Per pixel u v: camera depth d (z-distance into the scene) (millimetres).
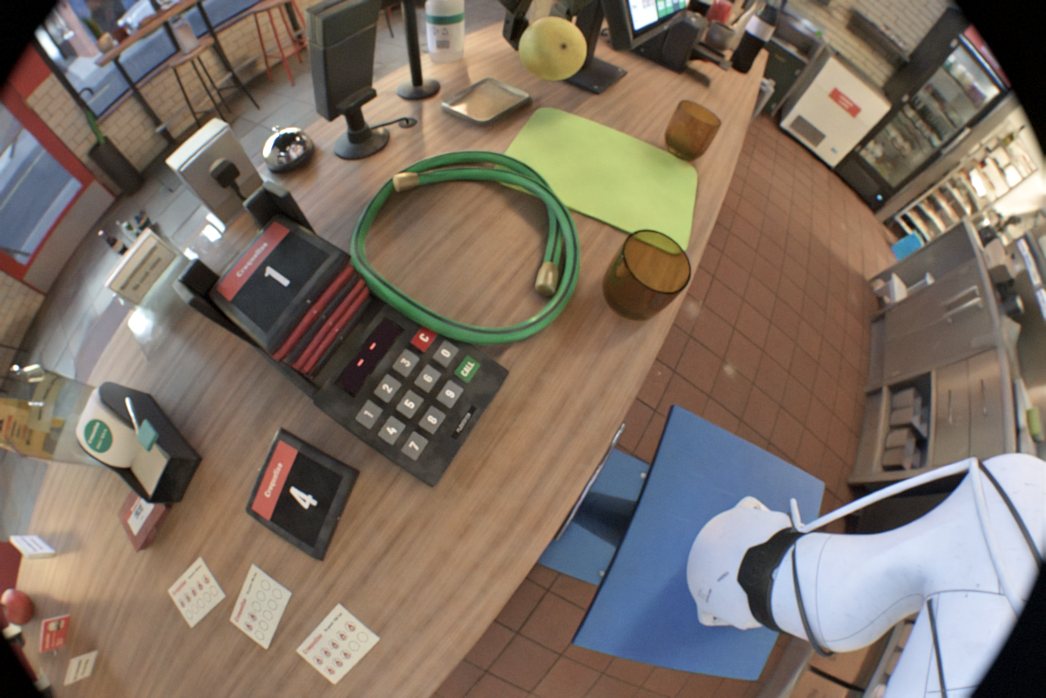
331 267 245
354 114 387
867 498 202
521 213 418
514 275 389
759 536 299
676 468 403
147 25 807
